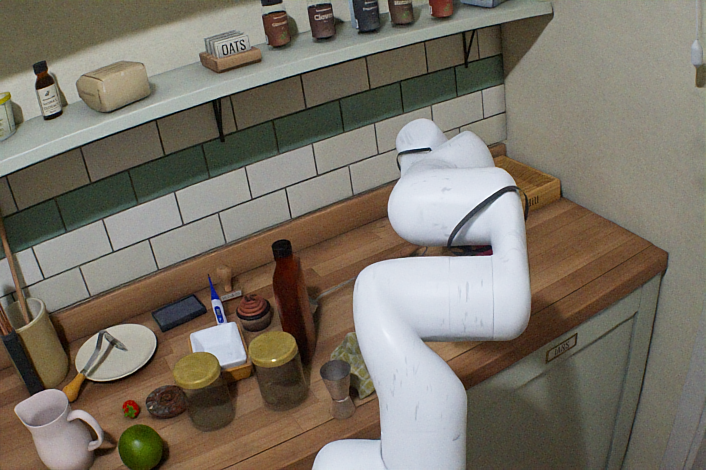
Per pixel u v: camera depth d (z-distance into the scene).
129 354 1.203
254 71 1.052
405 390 0.587
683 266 1.232
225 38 1.092
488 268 0.622
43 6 1.007
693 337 1.260
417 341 0.605
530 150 1.573
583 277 1.215
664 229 1.252
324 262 1.398
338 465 0.628
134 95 1.003
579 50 1.291
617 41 1.183
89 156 1.157
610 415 1.428
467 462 1.194
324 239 1.472
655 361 1.398
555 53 1.361
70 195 1.168
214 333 1.170
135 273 1.298
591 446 1.446
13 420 1.078
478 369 1.058
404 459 0.600
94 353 1.157
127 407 1.048
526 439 1.268
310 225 1.439
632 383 1.401
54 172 1.135
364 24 1.154
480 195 0.672
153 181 1.241
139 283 1.298
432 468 0.594
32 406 0.944
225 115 1.258
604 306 1.179
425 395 0.584
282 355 0.989
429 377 0.586
